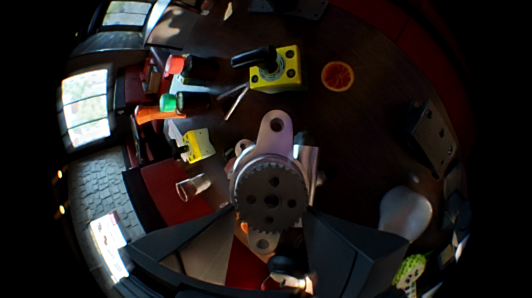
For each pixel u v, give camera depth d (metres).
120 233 0.997
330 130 0.228
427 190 0.129
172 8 0.266
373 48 0.144
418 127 0.100
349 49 0.169
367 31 0.136
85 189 0.783
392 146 0.172
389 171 0.181
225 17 0.266
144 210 0.538
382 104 0.167
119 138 1.932
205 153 0.368
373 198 0.206
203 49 0.337
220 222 0.065
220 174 0.418
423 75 0.098
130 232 1.205
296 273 0.265
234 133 0.345
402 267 0.126
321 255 0.050
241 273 0.580
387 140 0.175
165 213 0.603
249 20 0.241
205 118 0.393
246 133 0.325
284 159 0.094
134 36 1.615
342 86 0.194
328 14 0.159
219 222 0.064
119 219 1.138
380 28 0.244
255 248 0.089
